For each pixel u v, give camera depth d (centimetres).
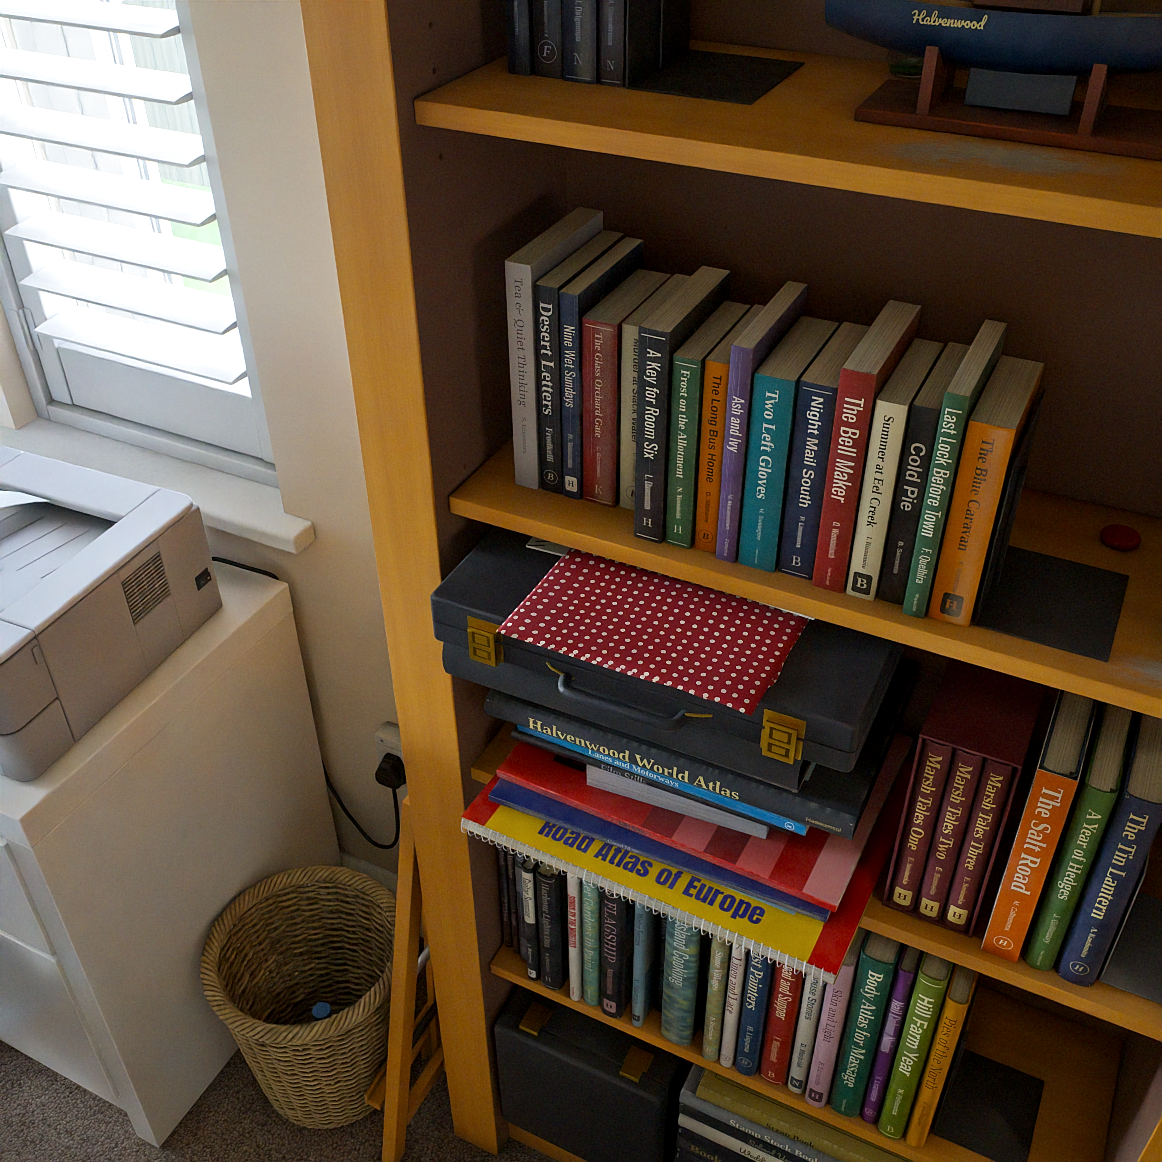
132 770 152.6
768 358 93.5
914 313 94.9
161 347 168.9
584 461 107.9
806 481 95.2
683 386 95.2
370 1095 174.7
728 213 110.0
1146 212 71.3
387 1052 178.8
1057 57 78.4
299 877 183.1
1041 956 110.3
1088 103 77.5
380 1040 174.7
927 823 109.0
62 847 145.0
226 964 177.1
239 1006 180.7
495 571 109.2
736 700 95.0
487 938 151.3
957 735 103.3
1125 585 99.1
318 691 187.1
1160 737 101.6
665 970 137.9
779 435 93.6
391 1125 173.9
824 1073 133.9
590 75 92.1
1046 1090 139.4
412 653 122.9
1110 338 100.5
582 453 108.0
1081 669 91.3
